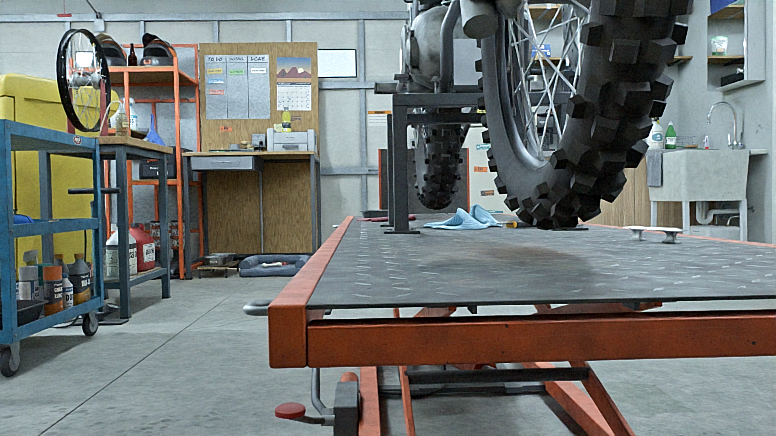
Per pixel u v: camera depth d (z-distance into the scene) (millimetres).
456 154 2067
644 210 4771
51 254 3053
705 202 4646
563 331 487
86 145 2593
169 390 1901
